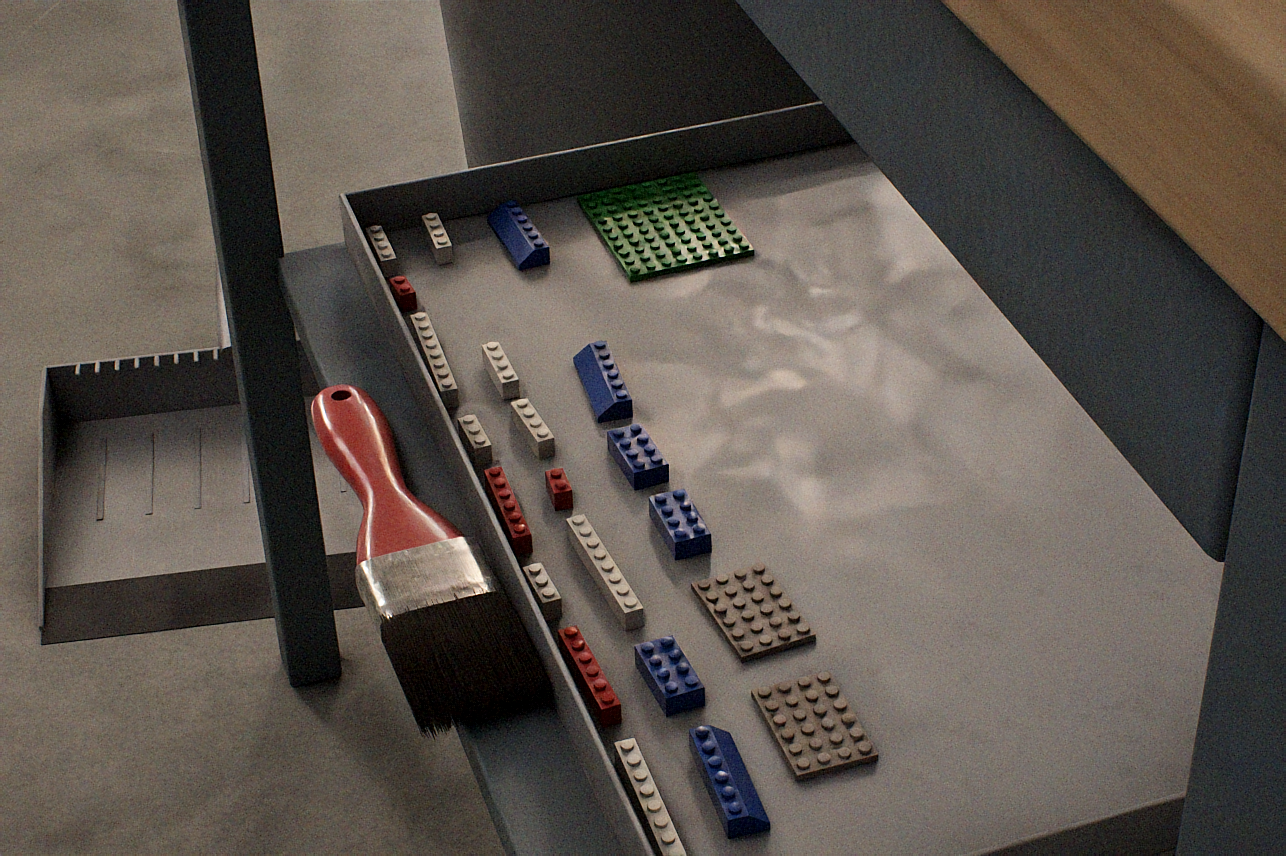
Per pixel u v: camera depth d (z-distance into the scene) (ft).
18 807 4.021
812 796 2.716
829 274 3.616
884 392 3.361
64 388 4.860
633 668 2.901
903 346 3.453
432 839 3.938
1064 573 3.027
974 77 0.800
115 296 5.324
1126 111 0.665
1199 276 0.679
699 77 4.081
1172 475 0.722
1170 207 0.652
